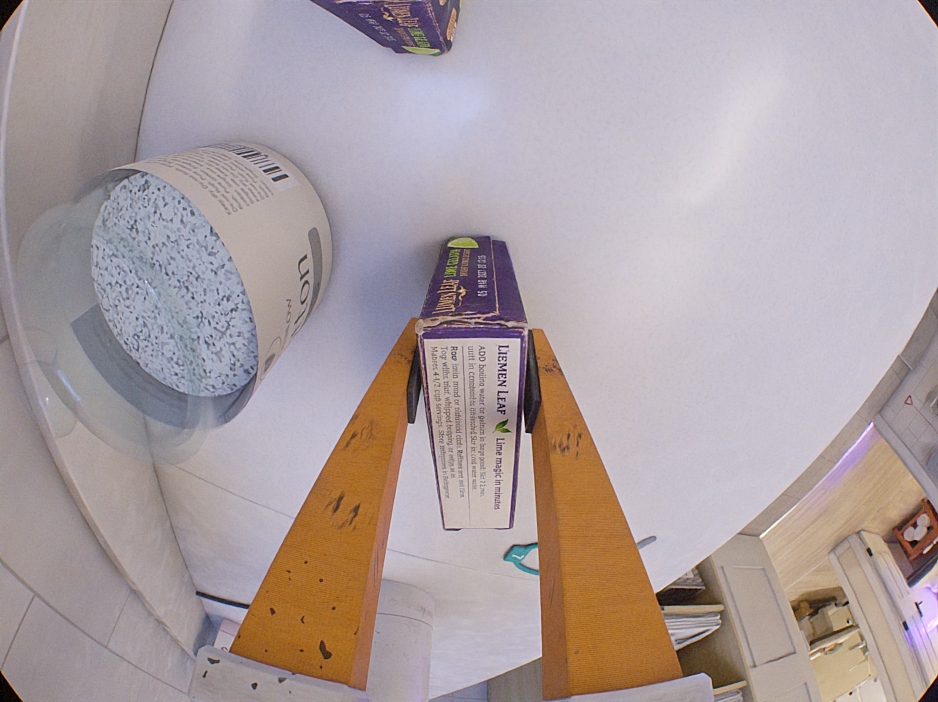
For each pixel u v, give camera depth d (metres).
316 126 0.131
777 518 1.754
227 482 0.247
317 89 0.123
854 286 0.155
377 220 0.152
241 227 0.093
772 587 1.498
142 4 0.077
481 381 0.103
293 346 0.184
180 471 0.246
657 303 0.168
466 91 0.125
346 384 0.195
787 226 0.143
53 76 0.059
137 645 0.238
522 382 0.103
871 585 1.644
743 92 0.114
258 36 0.108
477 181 0.143
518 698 0.768
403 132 0.133
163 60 0.107
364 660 0.058
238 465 0.235
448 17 0.090
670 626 0.888
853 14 0.077
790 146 0.123
